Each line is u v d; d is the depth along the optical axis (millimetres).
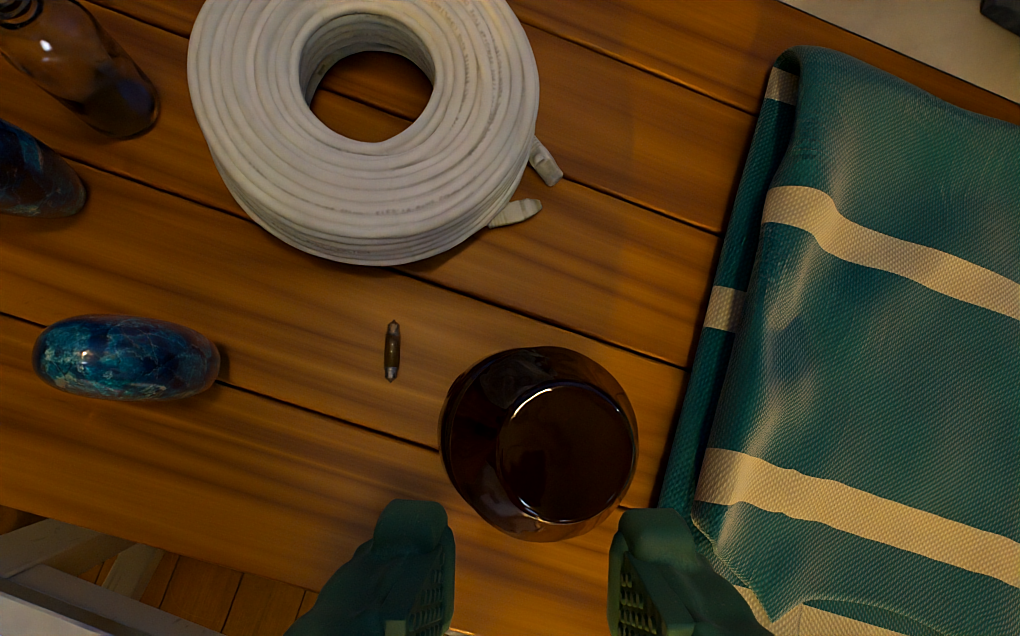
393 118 324
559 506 206
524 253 326
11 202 247
